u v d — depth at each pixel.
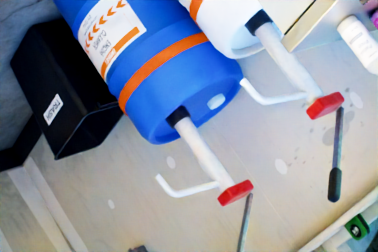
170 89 2.320
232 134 2.706
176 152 2.907
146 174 3.043
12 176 3.534
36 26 2.800
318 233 2.553
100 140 2.975
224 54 2.216
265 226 2.700
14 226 3.385
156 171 3.002
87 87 2.733
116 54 2.399
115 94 2.486
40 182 3.536
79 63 2.790
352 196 2.432
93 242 3.372
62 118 2.746
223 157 2.758
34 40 2.786
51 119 2.793
